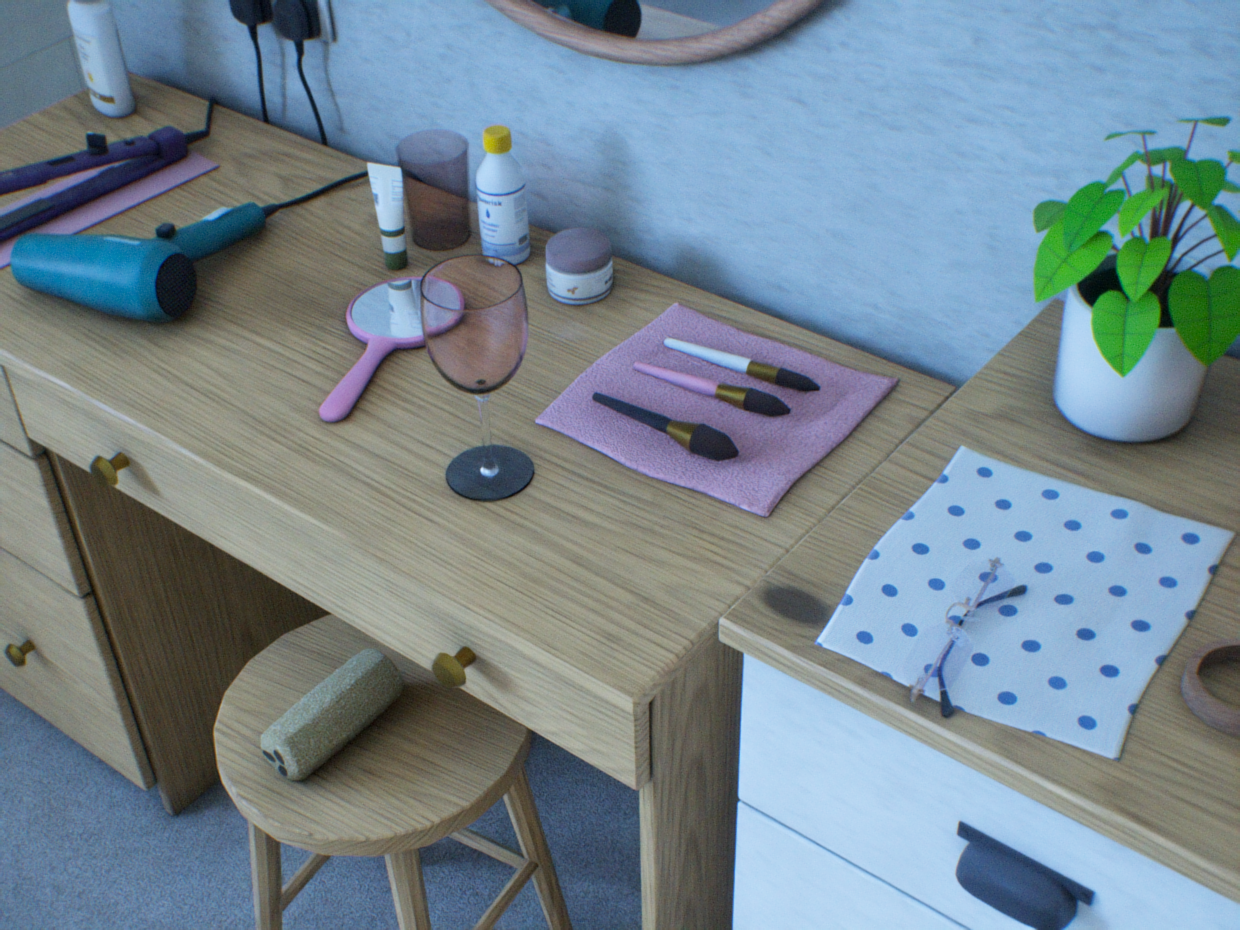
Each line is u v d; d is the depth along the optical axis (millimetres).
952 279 1419
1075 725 995
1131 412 1165
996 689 1020
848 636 1061
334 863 2066
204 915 2018
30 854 2104
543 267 1634
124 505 1833
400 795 1550
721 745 1392
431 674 1665
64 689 2070
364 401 1486
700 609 1263
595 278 1563
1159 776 964
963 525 1134
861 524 1142
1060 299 1329
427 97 1726
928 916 1141
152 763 2072
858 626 1067
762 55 1416
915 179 1386
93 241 1576
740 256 1565
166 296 1553
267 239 1704
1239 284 1071
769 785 1177
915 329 1477
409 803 1543
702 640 1249
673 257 1623
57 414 1614
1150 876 973
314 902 2023
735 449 1366
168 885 2055
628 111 1553
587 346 1529
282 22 1759
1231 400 1220
